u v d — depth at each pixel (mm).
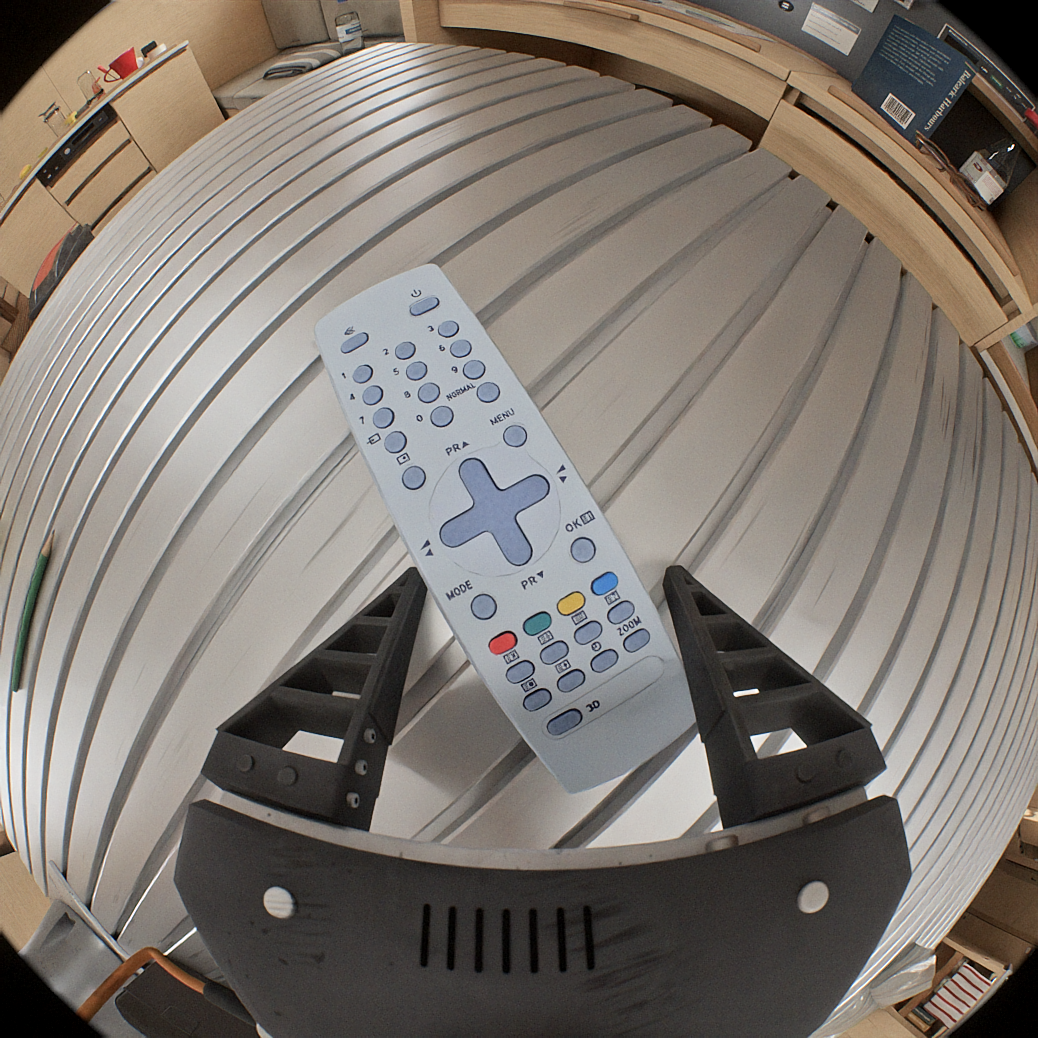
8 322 977
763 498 142
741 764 65
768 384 150
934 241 234
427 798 121
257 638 129
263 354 147
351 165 172
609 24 251
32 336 158
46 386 147
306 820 58
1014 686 126
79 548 130
